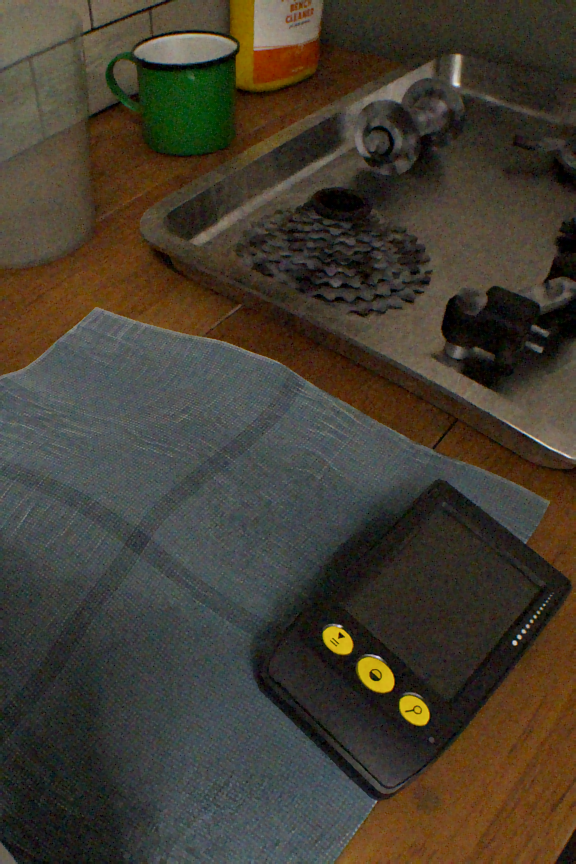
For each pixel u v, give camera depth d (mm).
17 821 257
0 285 441
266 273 401
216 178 423
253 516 318
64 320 412
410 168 467
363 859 235
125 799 257
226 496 326
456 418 339
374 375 359
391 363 319
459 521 273
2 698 285
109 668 285
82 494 337
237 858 240
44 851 249
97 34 512
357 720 238
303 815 245
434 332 367
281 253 396
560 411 327
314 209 379
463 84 537
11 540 327
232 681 277
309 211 385
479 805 238
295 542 308
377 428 337
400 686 239
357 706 239
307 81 579
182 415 357
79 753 269
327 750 244
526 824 231
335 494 319
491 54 530
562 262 334
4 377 376
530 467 315
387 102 419
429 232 420
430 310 377
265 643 284
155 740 268
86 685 284
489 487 309
